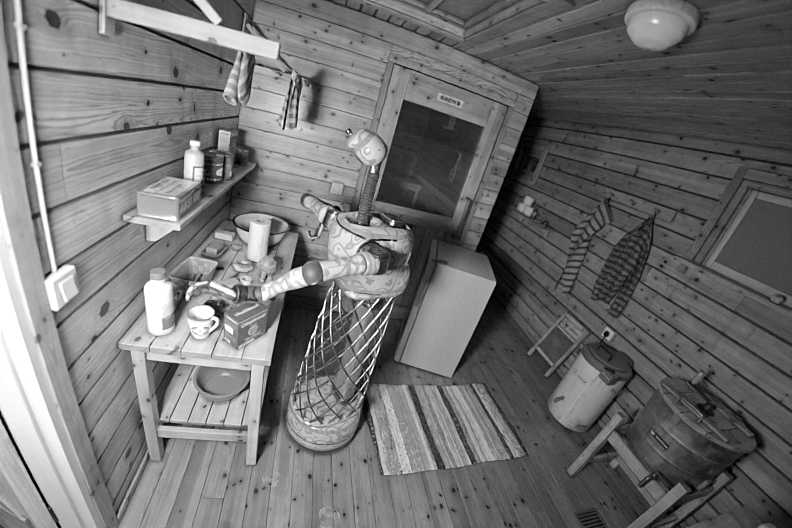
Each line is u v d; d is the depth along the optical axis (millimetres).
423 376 2231
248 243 1588
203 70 1184
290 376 1887
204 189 1211
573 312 2676
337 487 1369
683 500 1282
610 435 1577
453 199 3024
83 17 548
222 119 1556
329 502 1299
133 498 1074
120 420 976
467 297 2017
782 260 1438
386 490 1419
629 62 1237
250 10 1565
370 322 1401
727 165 1694
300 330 2300
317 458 1469
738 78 996
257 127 1891
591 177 2710
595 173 2672
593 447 1644
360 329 1415
